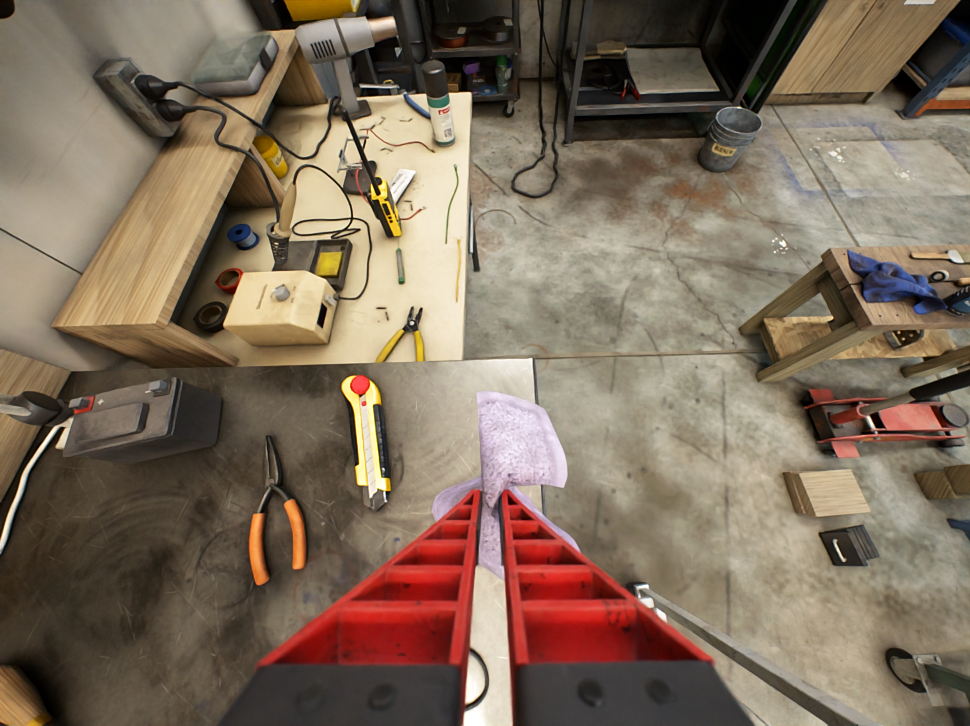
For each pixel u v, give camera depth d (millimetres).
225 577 366
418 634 78
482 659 331
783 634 1029
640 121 2127
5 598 362
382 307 677
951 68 1842
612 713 54
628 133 2079
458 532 124
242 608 354
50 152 488
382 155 879
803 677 985
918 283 921
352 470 411
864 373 1379
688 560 1121
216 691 325
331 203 808
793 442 1272
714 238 1704
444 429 429
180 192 593
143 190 599
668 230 1735
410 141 900
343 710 54
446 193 811
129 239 549
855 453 1174
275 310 574
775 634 1030
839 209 1767
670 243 1698
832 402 1210
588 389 1385
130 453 388
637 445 1285
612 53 2009
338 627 77
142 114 594
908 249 1024
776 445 1269
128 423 355
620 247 1696
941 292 956
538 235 1745
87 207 533
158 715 318
